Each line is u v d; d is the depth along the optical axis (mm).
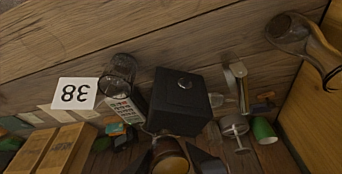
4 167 965
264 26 315
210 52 364
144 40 341
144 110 481
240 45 349
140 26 316
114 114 579
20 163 576
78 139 575
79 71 413
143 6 286
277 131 614
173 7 287
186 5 284
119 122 575
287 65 393
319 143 388
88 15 299
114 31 324
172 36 333
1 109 558
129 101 424
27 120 618
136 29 321
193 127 347
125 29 321
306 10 291
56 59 382
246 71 245
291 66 395
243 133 601
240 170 559
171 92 335
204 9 290
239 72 247
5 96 499
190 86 363
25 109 557
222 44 348
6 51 364
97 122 629
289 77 425
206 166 113
